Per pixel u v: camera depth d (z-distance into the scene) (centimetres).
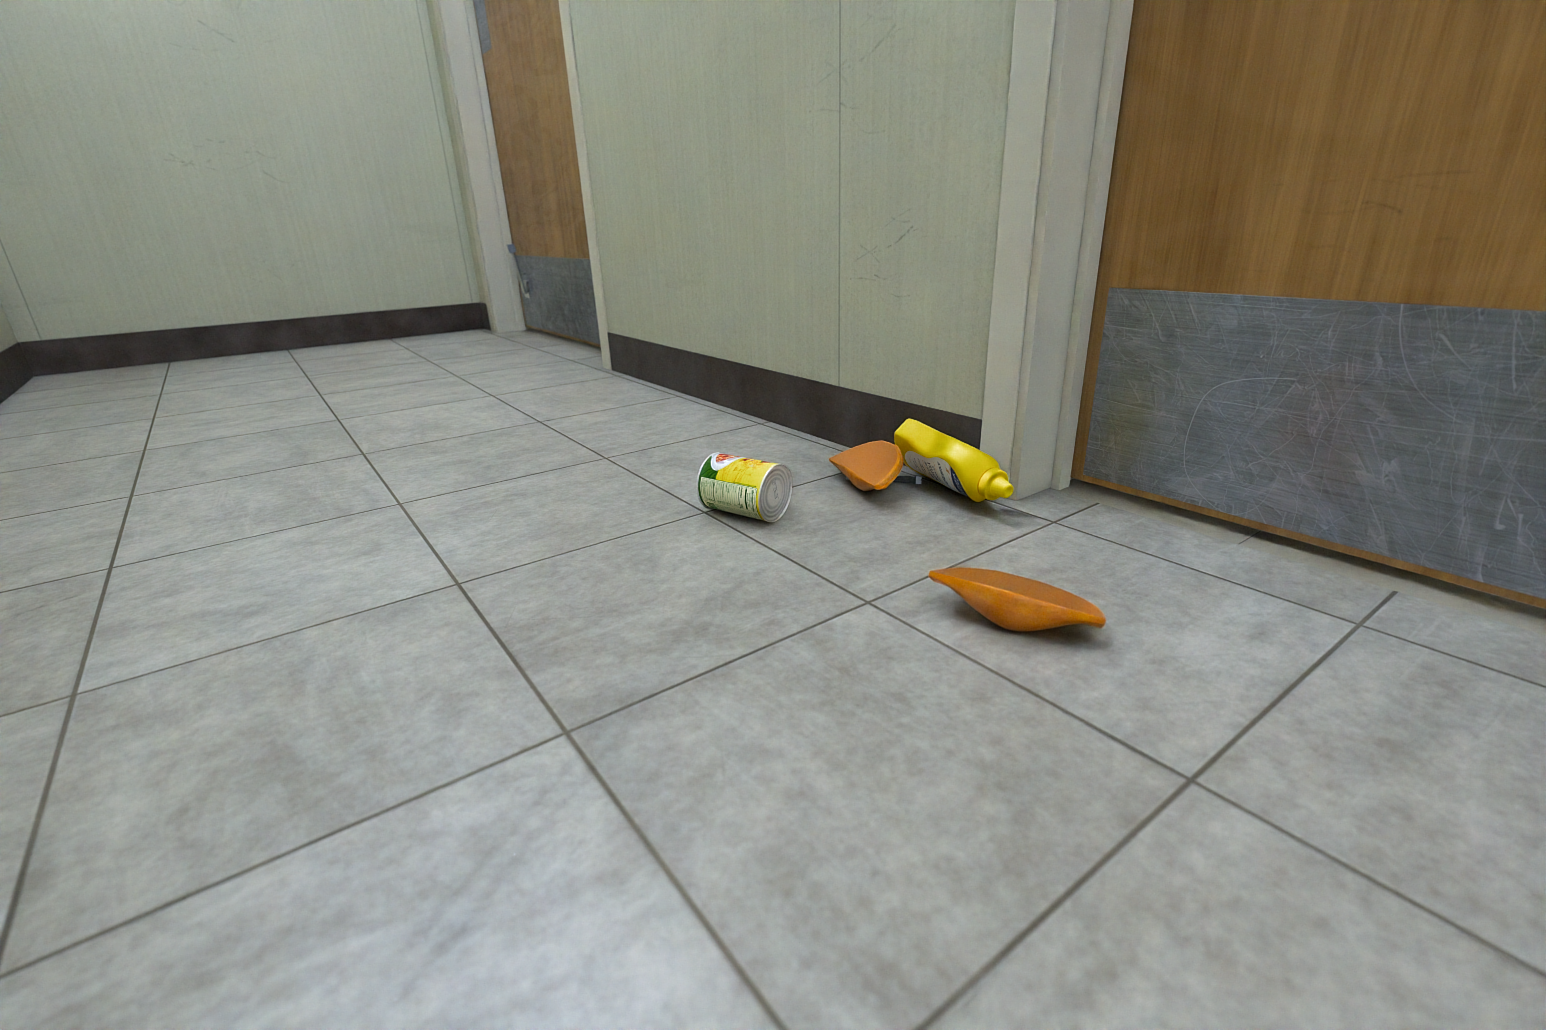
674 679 61.4
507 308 268.5
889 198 101.4
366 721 57.4
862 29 97.8
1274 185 73.6
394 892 42.4
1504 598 69.6
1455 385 66.3
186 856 45.4
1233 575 75.6
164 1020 35.9
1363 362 71.3
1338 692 57.1
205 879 43.7
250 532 94.8
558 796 49.2
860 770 50.6
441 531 93.1
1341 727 53.3
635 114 150.8
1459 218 63.4
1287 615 67.9
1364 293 70.0
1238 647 63.3
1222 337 80.9
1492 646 62.3
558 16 189.4
